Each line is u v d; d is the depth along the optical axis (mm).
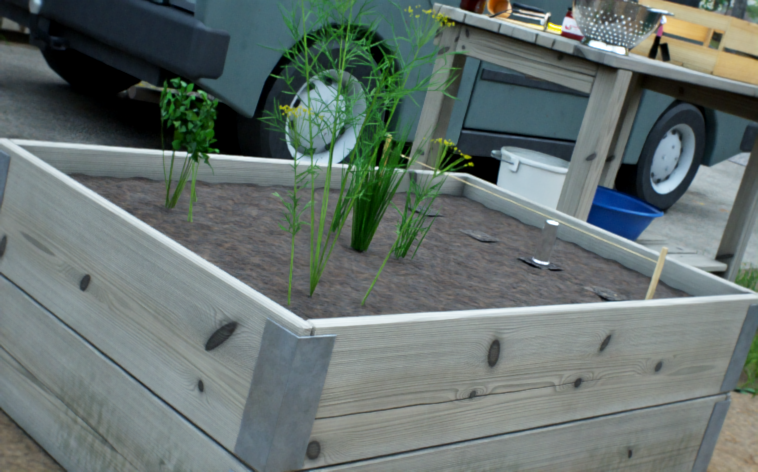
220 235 1832
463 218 2444
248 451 1406
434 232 2249
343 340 1403
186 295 1502
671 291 2277
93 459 1654
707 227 5598
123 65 3762
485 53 2941
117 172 2032
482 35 2949
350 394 1448
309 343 1360
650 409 2035
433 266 1978
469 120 4389
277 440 1381
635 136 5220
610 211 3203
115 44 3716
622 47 2753
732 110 3448
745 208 3377
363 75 3951
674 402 2103
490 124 4484
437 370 1557
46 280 1752
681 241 5021
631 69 2694
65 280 1713
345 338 1404
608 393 1908
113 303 1622
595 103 2706
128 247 1598
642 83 3665
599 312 1797
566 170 2996
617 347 1874
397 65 4026
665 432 2107
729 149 5865
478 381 1634
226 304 1443
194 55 3427
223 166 2191
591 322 1791
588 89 2721
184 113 1827
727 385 2217
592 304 1799
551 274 2150
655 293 2227
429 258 2030
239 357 1424
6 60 5149
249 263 1720
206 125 1848
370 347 1443
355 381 1446
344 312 1605
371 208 1930
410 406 1544
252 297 1409
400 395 1520
